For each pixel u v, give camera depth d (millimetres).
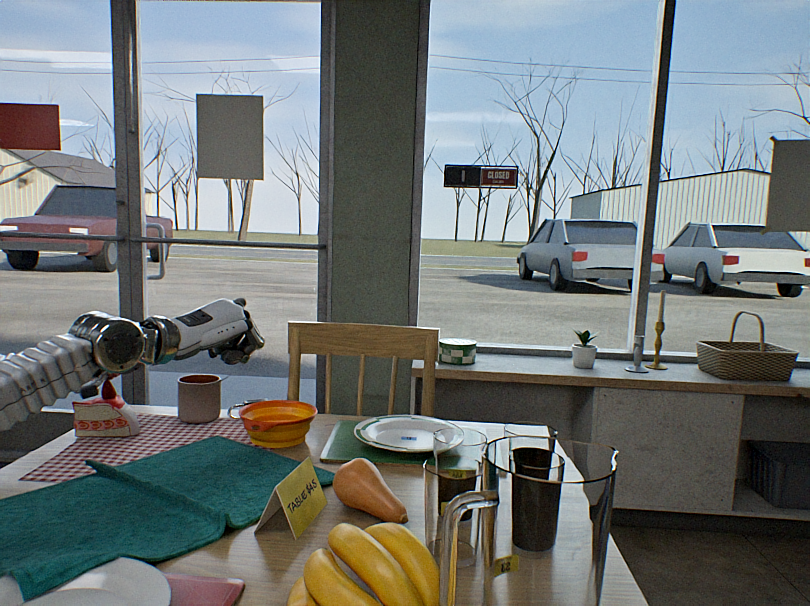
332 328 1587
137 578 662
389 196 2733
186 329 867
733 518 2499
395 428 1205
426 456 1078
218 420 1254
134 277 2938
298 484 845
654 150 2643
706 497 2455
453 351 2538
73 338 759
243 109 2818
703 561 2284
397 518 830
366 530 684
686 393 2407
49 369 718
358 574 600
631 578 736
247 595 676
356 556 602
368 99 2685
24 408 703
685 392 2407
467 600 681
